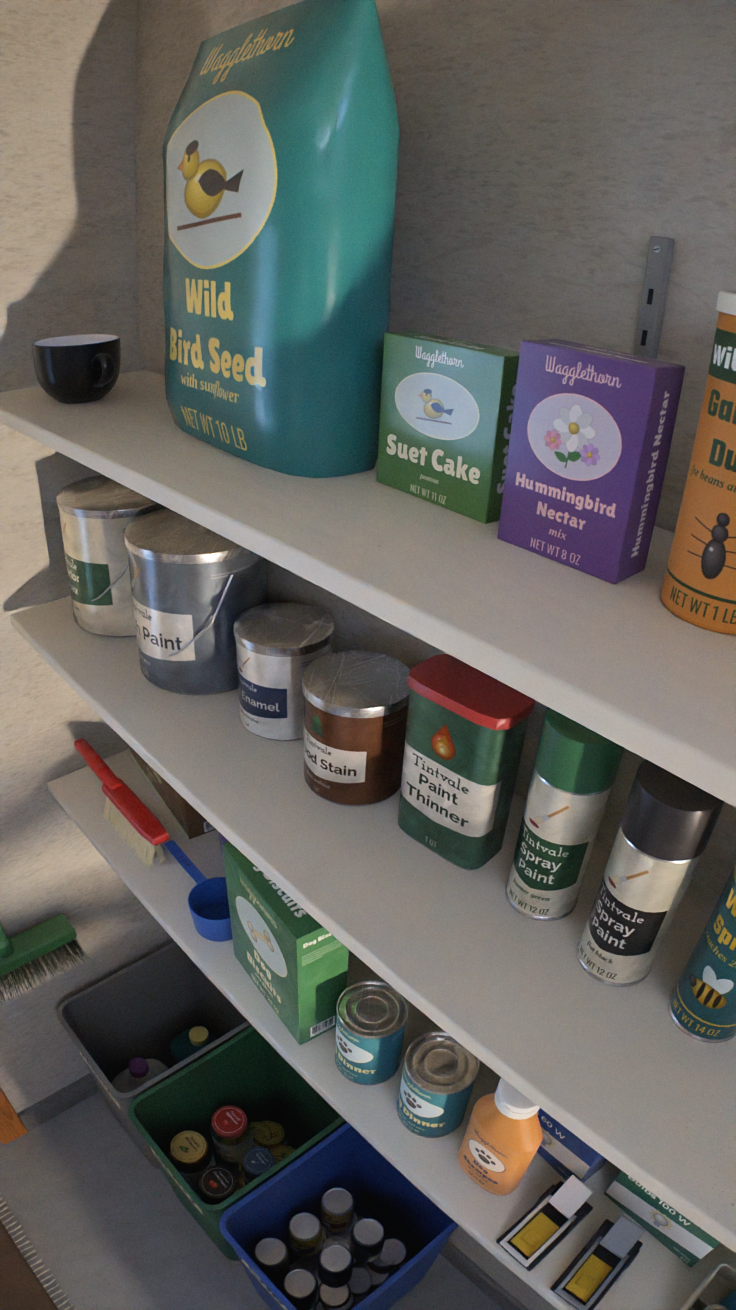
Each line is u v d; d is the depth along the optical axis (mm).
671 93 454
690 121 454
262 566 911
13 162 841
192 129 580
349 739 729
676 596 441
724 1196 430
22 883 1355
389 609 453
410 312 706
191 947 991
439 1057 756
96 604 1018
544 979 598
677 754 339
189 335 677
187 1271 1379
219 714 901
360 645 938
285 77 491
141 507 960
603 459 454
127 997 1617
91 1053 1602
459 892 680
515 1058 534
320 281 548
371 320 585
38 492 1084
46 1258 1358
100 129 893
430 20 560
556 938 636
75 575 1011
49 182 886
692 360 528
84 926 1511
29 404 872
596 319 572
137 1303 1301
